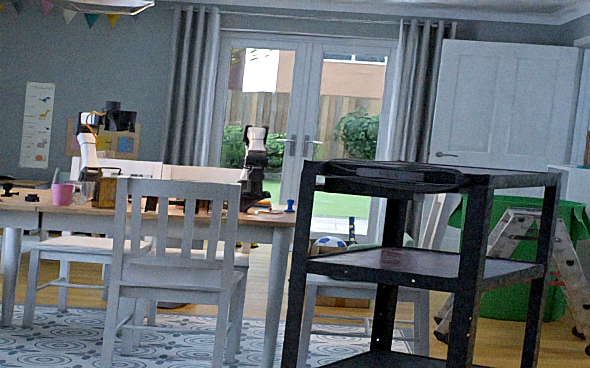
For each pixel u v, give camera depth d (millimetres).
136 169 5115
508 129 7817
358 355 3829
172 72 8365
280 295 4008
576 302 4888
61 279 5092
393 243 3945
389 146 8522
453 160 7844
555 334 5381
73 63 8560
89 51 8551
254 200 4172
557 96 7786
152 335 4737
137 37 8536
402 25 8327
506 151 7835
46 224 4016
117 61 8553
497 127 7817
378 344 3979
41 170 8630
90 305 5380
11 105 8593
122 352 4298
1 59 8566
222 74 8736
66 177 8564
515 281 3392
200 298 3862
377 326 3963
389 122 8368
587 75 7817
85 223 4014
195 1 8501
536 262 3680
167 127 8408
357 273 3271
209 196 3777
